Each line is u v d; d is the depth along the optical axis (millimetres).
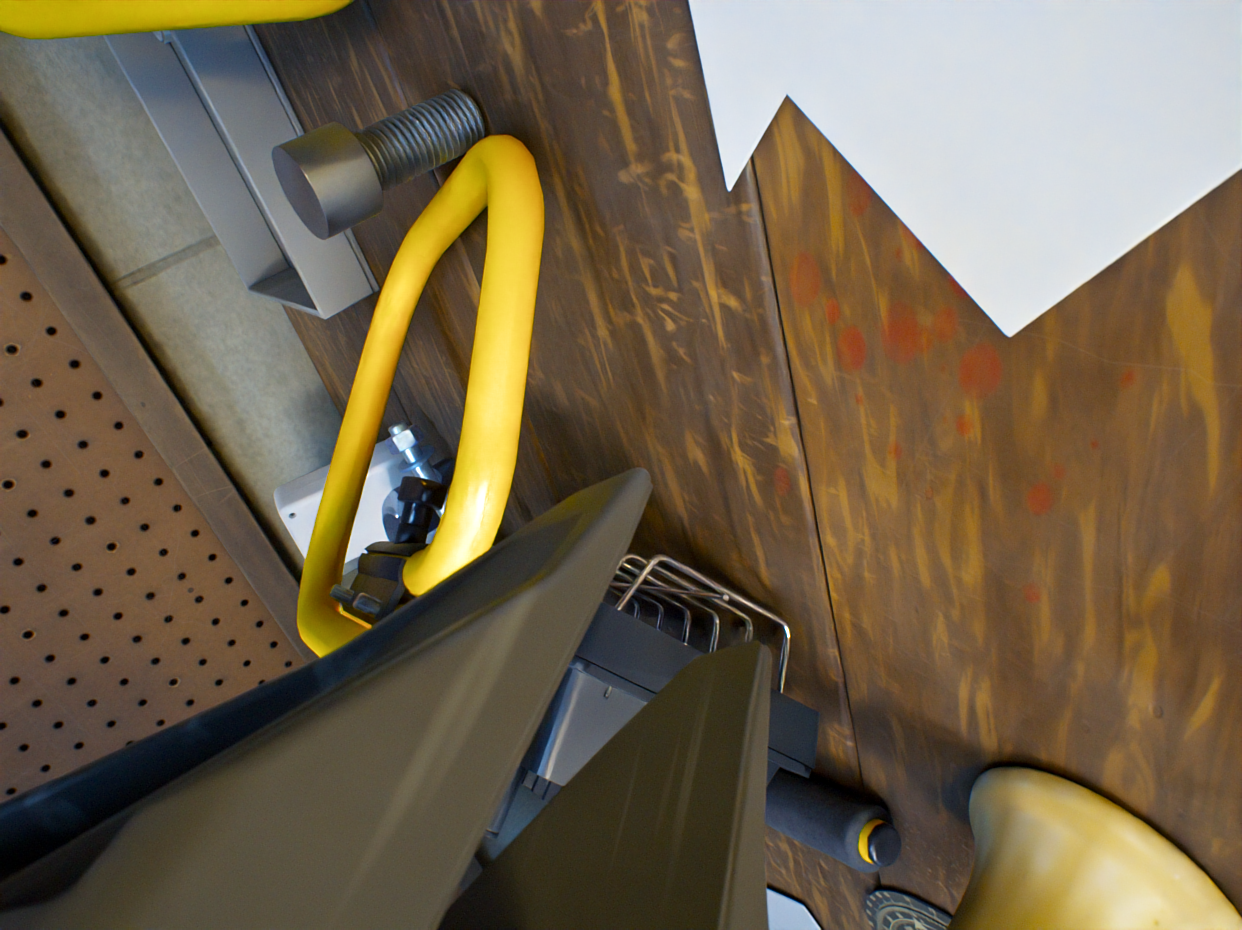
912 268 191
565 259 303
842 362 224
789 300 227
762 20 181
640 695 269
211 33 391
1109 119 140
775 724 291
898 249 191
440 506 313
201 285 635
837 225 200
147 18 282
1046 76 144
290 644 752
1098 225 151
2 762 635
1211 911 221
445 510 241
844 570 276
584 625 90
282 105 416
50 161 557
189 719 99
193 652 700
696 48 204
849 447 241
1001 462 202
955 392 201
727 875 96
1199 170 135
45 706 642
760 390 259
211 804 53
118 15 285
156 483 642
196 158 520
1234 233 138
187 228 618
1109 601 200
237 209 540
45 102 546
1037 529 205
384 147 274
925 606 254
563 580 89
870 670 298
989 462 205
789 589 311
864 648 293
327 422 727
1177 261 147
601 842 110
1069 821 240
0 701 622
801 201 205
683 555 363
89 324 576
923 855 345
